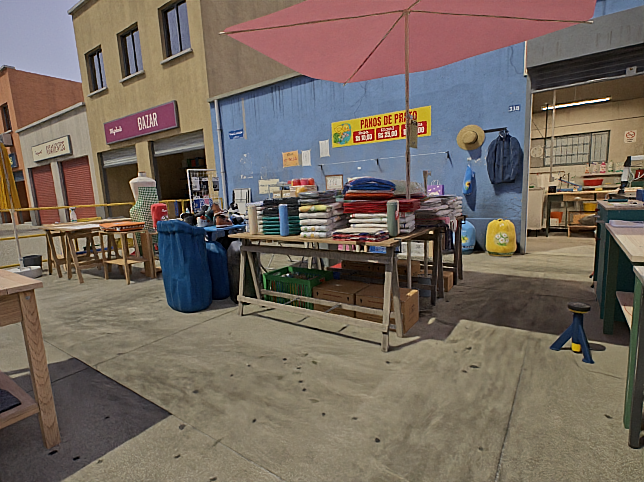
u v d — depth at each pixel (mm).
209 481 1298
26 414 1457
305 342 2441
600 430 1463
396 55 3079
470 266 4420
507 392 1753
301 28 2518
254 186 7987
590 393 1714
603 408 1600
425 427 1528
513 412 1600
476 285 3593
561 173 8552
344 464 1346
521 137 4849
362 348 2307
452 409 1641
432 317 2786
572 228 6471
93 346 2555
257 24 2313
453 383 1853
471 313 2831
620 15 3946
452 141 5376
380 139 6045
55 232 5470
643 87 6656
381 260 2241
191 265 3099
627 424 1461
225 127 8244
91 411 1767
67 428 1645
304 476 1299
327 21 2486
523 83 4742
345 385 1884
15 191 4896
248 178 8059
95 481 1327
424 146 5632
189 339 2592
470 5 2401
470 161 5271
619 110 7781
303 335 2561
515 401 1688
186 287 3138
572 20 2474
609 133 7997
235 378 2011
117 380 2057
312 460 1373
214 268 3448
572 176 8390
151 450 1473
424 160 5666
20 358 2419
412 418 1591
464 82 5156
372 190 2529
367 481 1263
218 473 1333
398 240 2198
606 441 1401
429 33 2774
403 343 2351
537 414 1579
